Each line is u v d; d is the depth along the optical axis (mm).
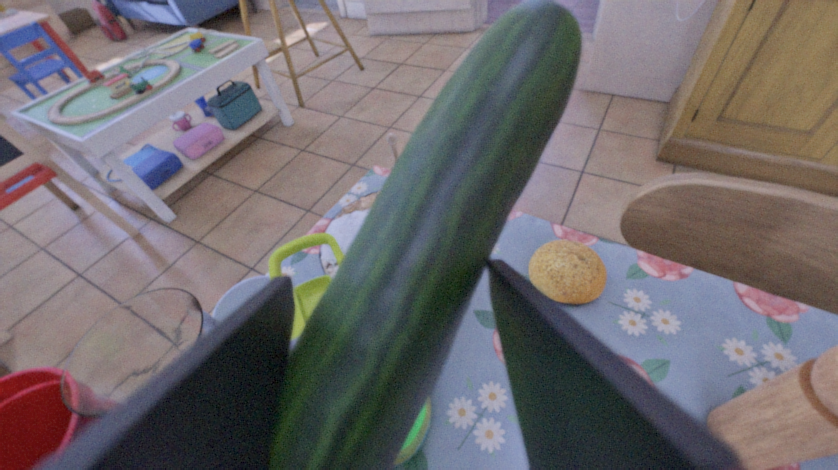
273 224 1565
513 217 441
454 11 2588
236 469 60
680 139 1465
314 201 1635
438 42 2629
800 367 203
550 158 1654
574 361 51
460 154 85
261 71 1837
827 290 378
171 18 3106
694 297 349
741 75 1223
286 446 74
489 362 329
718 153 1424
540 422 66
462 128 87
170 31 3466
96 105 1479
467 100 90
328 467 73
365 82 2341
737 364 305
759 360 306
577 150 1670
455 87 97
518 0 3011
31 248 1633
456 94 94
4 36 2098
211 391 55
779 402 210
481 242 89
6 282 1509
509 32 93
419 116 2005
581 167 1592
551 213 1435
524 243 413
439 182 84
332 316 84
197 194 1761
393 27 2759
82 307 1379
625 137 1695
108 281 1452
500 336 92
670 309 343
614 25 1714
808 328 318
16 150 1273
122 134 1373
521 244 412
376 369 76
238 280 1384
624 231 468
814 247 369
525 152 93
